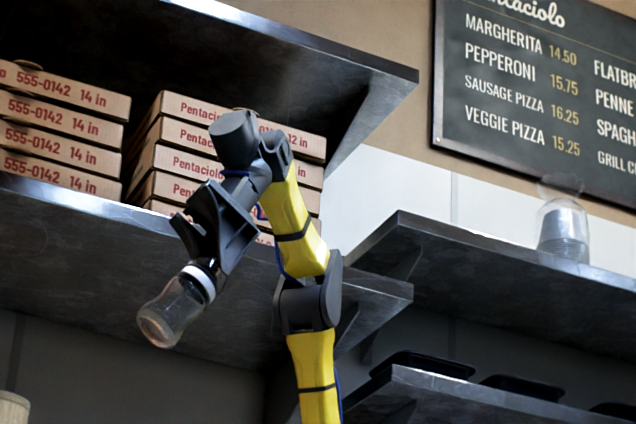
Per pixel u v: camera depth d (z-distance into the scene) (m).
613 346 3.022
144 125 2.464
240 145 1.949
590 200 3.261
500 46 3.326
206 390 2.652
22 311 2.539
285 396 2.589
